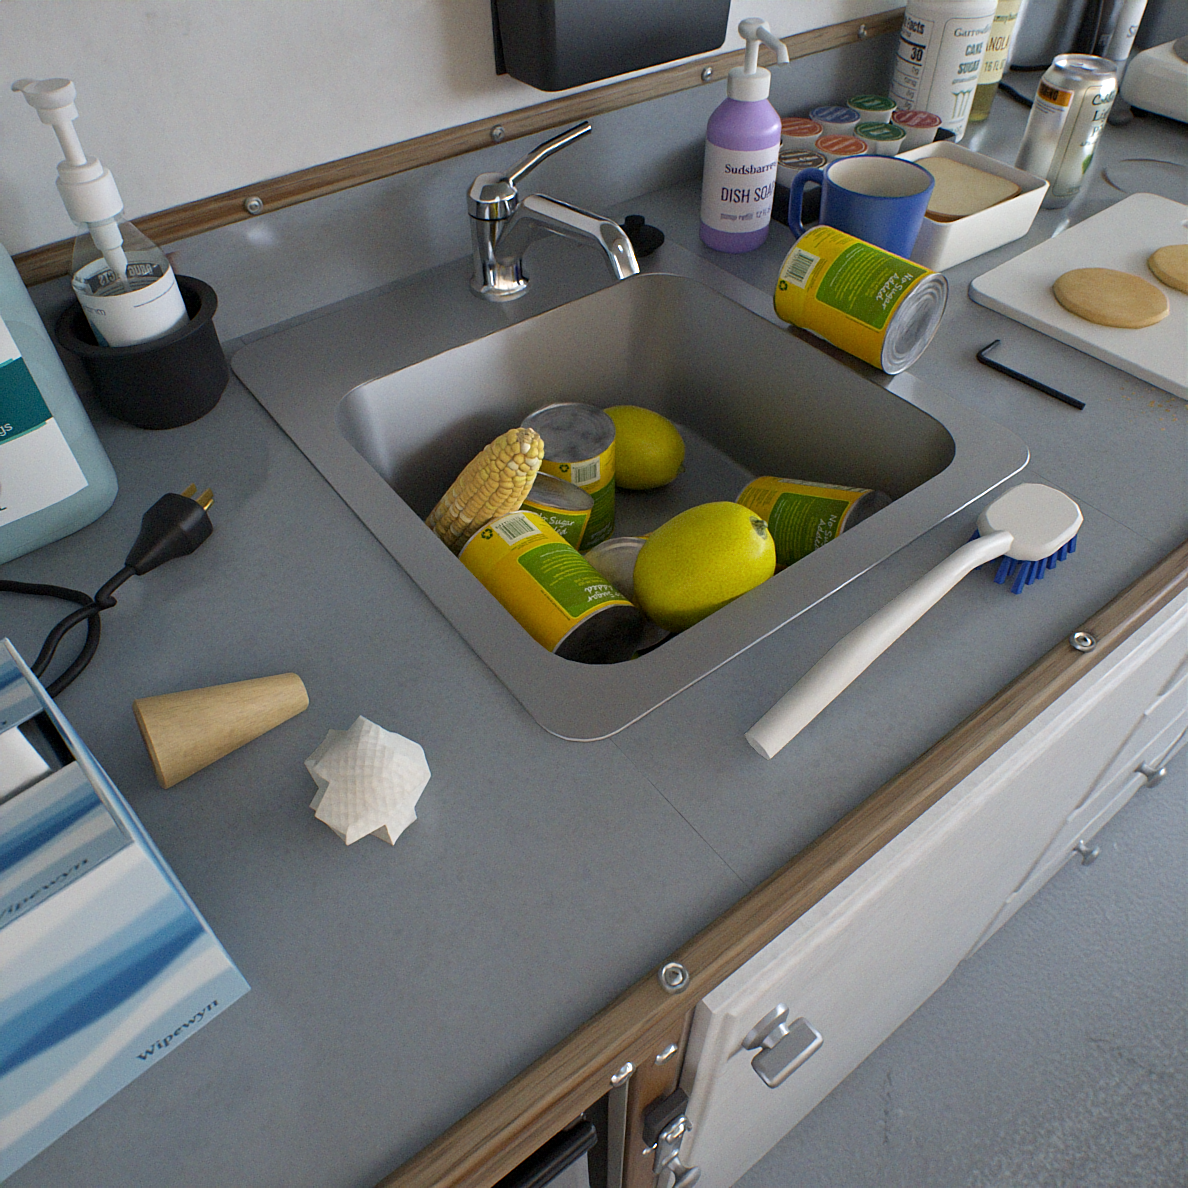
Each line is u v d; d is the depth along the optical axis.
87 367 0.609
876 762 0.450
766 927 0.388
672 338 0.827
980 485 0.589
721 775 0.447
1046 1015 1.225
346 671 0.495
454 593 0.530
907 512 0.572
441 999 0.375
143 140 0.613
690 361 0.832
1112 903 1.331
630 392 0.862
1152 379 0.665
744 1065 0.530
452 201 0.778
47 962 0.286
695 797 0.438
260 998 0.376
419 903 0.404
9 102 0.554
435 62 0.704
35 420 0.515
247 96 0.637
